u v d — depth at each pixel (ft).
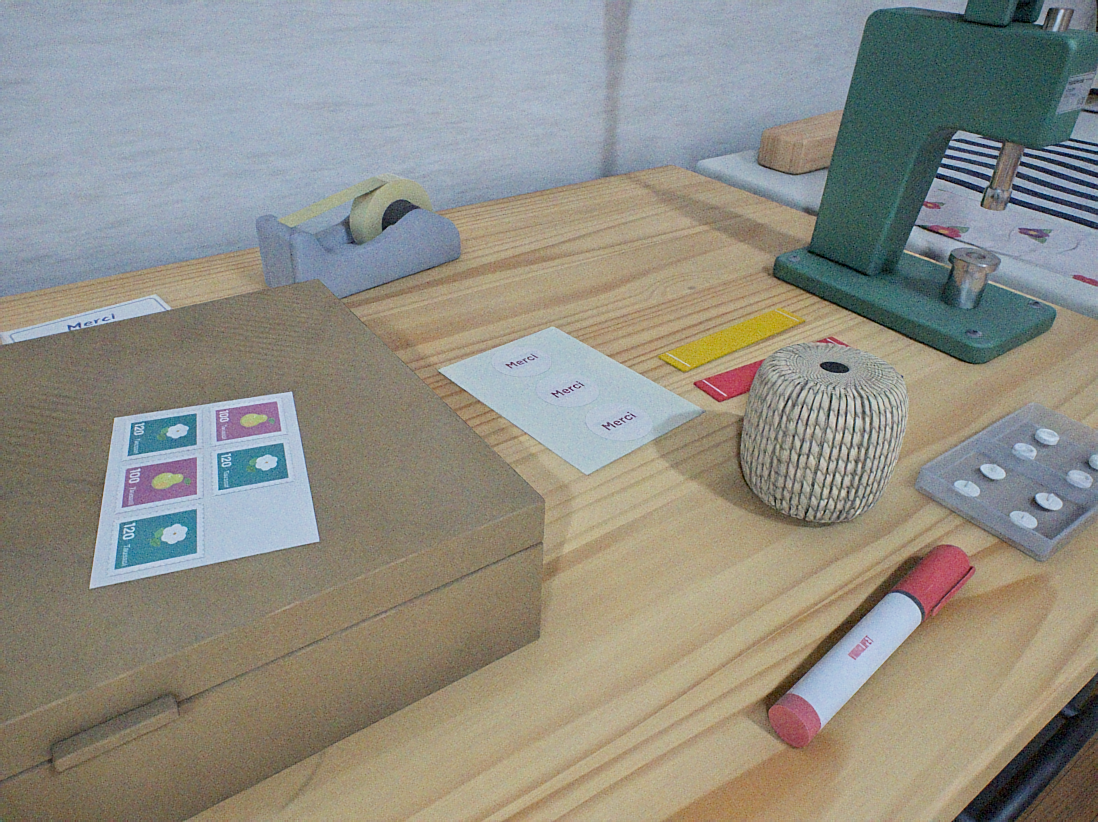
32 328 1.778
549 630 1.121
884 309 1.933
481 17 2.399
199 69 2.016
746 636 1.125
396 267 2.053
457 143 2.544
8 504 0.936
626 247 2.324
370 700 0.963
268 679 0.851
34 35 1.792
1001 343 1.806
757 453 1.302
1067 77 1.591
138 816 0.837
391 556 0.885
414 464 1.026
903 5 3.555
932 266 2.145
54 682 0.735
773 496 1.310
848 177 2.030
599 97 2.794
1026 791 1.235
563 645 1.100
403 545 0.901
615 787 0.930
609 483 1.402
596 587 1.193
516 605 1.040
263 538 0.900
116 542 0.886
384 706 0.983
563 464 1.444
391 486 0.987
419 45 2.325
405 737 0.975
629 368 1.740
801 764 0.963
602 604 1.165
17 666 0.749
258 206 2.260
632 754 0.966
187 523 0.916
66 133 1.911
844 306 2.023
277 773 0.930
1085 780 4.207
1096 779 4.214
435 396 1.162
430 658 0.990
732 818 0.904
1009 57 1.655
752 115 3.299
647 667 1.074
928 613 1.127
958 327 1.844
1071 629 1.158
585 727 0.995
